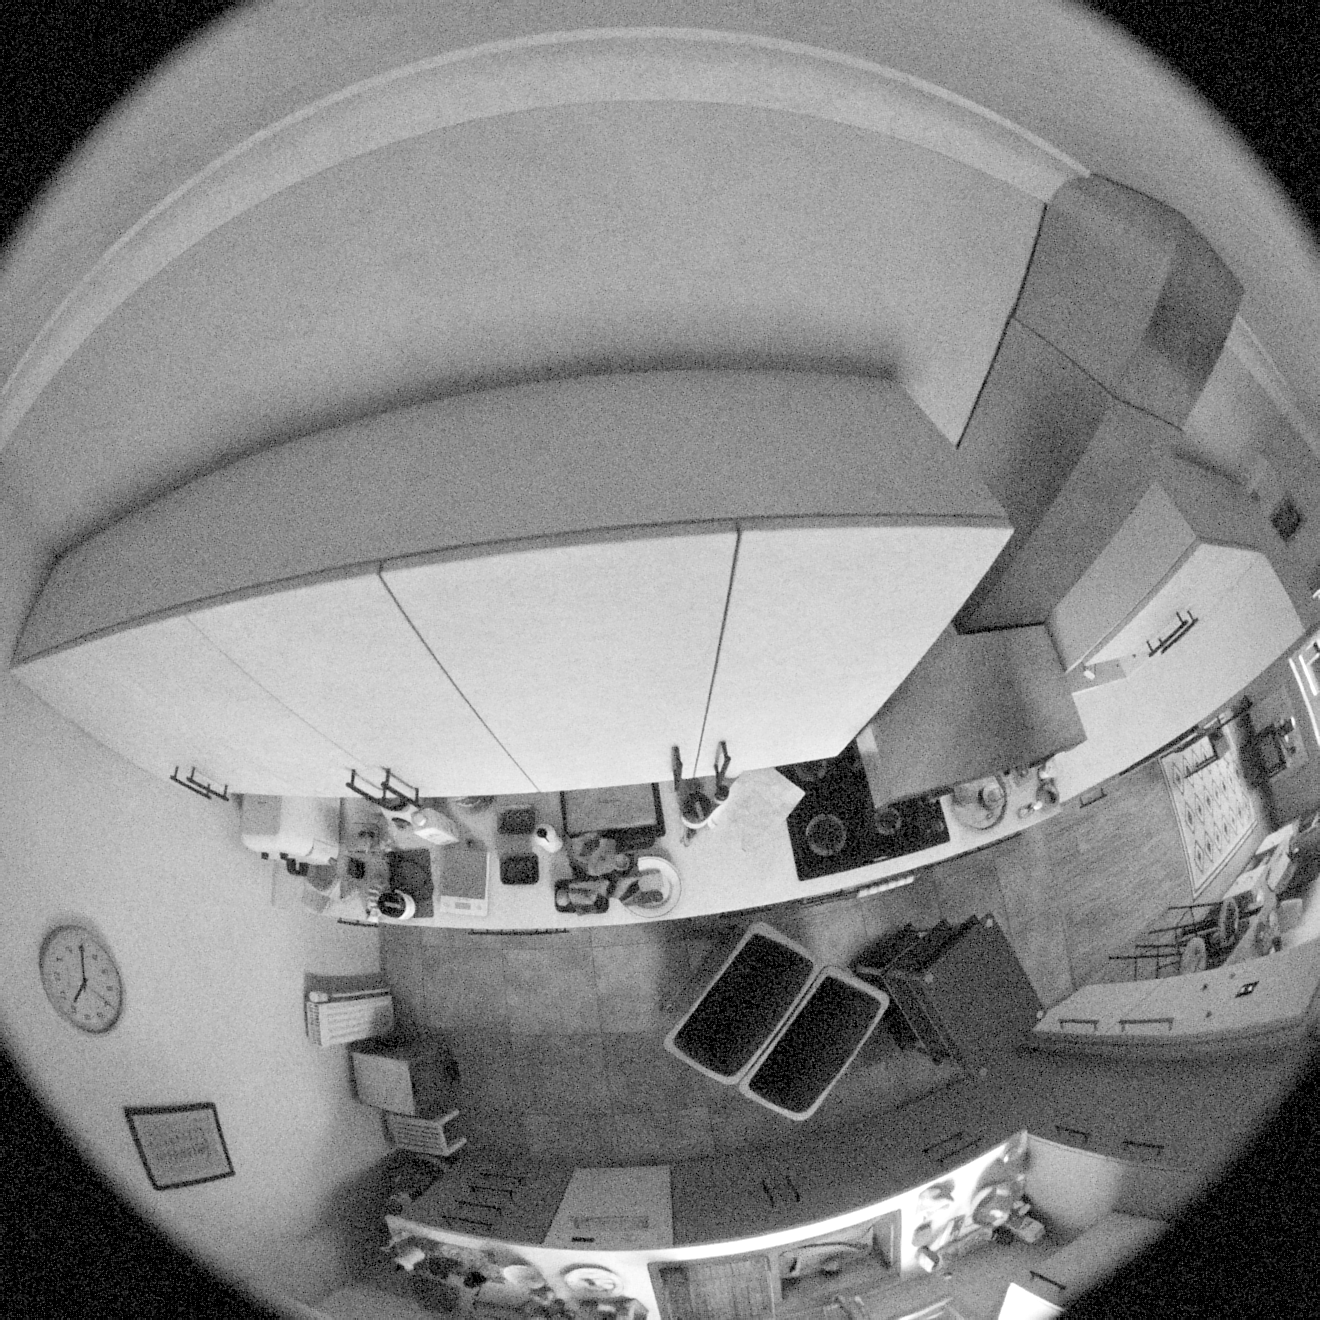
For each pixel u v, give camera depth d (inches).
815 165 13.19
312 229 11.88
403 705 23.26
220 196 7.37
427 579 15.74
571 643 20.30
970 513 16.99
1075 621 33.51
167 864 30.44
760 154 12.90
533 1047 66.09
